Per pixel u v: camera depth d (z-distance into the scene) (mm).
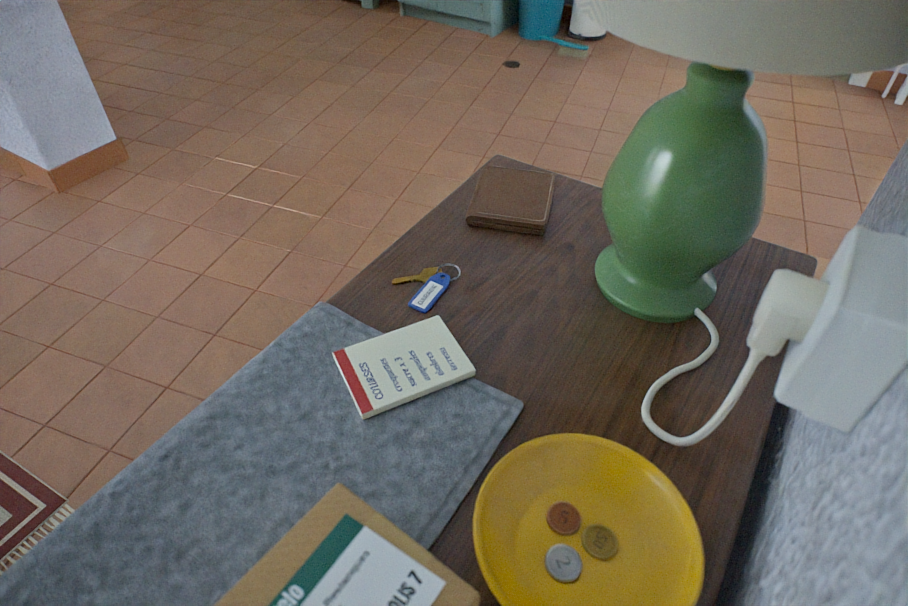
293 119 2596
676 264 513
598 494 434
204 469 448
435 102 2725
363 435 471
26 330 1669
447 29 3398
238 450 460
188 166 2304
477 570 400
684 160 461
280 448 462
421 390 493
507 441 473
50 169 2106
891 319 280
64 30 1978
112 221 2043
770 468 499
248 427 476
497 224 670
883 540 230
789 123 2609
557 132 2530
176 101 2706
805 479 377
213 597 382
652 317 565
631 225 506
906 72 2774
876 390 302
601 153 2407
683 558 383
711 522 426
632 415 493
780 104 2744
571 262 635
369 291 599
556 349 545
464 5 3261
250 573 339
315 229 2021
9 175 2246
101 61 3024
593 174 2291
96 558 399
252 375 513
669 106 475
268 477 444
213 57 3075
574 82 2896
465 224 682
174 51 3127
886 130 2571
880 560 225
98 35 3279
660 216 485
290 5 3669
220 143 2435
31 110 1985
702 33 343
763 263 637
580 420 489
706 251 494
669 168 469
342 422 480
